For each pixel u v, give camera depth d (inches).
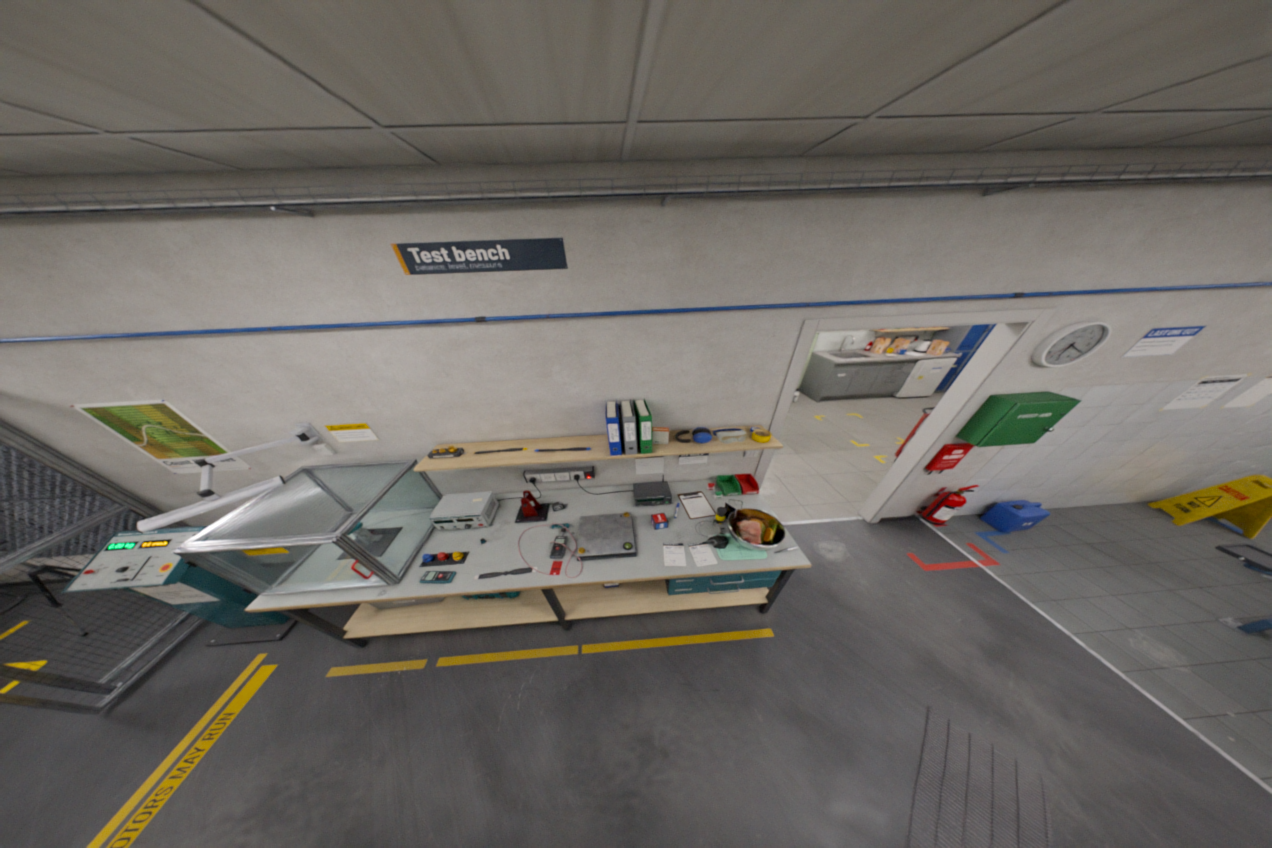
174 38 17.47
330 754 57.37
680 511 72.15
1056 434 80.94
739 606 79.55
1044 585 81.70
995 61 22.48
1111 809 48.54
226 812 51.50
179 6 15.42
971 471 88.93
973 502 99.99
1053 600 78.14
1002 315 57.24
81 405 56.56
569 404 63.99
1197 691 61.08
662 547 63.02
